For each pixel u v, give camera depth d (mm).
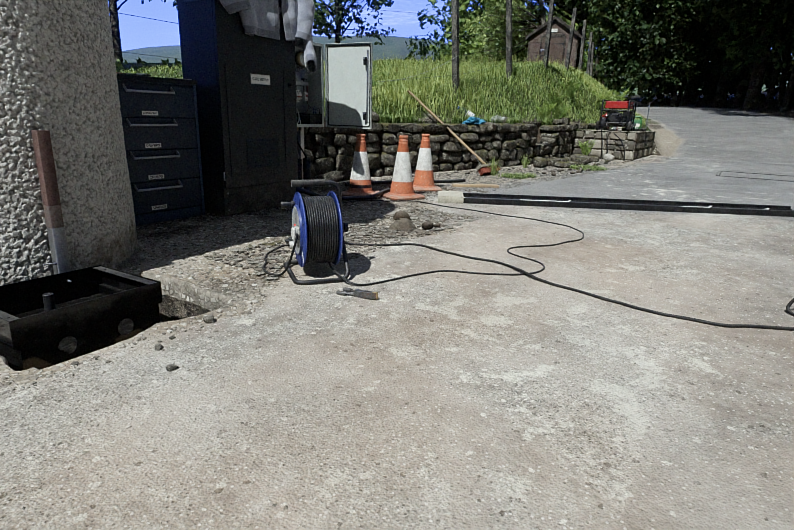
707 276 2151
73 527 776
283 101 3286
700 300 1856
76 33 1721
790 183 5757
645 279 2085
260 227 2827
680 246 2660
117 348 1356
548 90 9522
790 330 1604
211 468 913
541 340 1482
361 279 1980
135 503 827
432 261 2252
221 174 3032
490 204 3770
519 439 1022
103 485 864
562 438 1029
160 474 895
